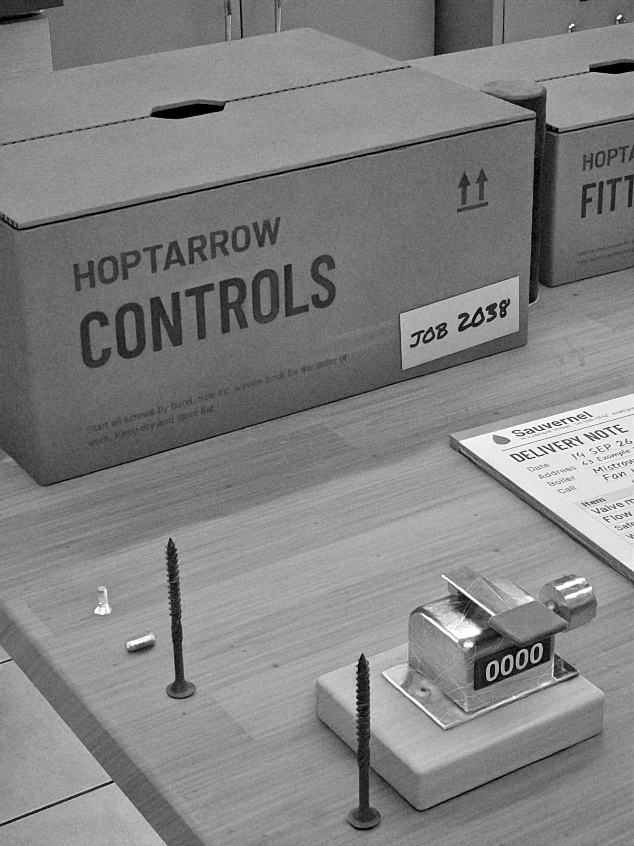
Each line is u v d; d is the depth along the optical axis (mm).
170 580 753
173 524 916
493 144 1033
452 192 1030
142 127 1030
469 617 725
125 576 870
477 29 3001
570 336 1123
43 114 1059
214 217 948
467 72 1271
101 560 884
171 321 958
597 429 988
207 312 968
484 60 1300
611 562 867
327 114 1046
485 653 713
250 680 787
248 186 952
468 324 1075
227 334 981
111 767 766
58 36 2673
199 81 1117
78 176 951
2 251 910
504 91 1107
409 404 1038
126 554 889
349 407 1036
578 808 702
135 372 958
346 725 736
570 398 1041
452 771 701
